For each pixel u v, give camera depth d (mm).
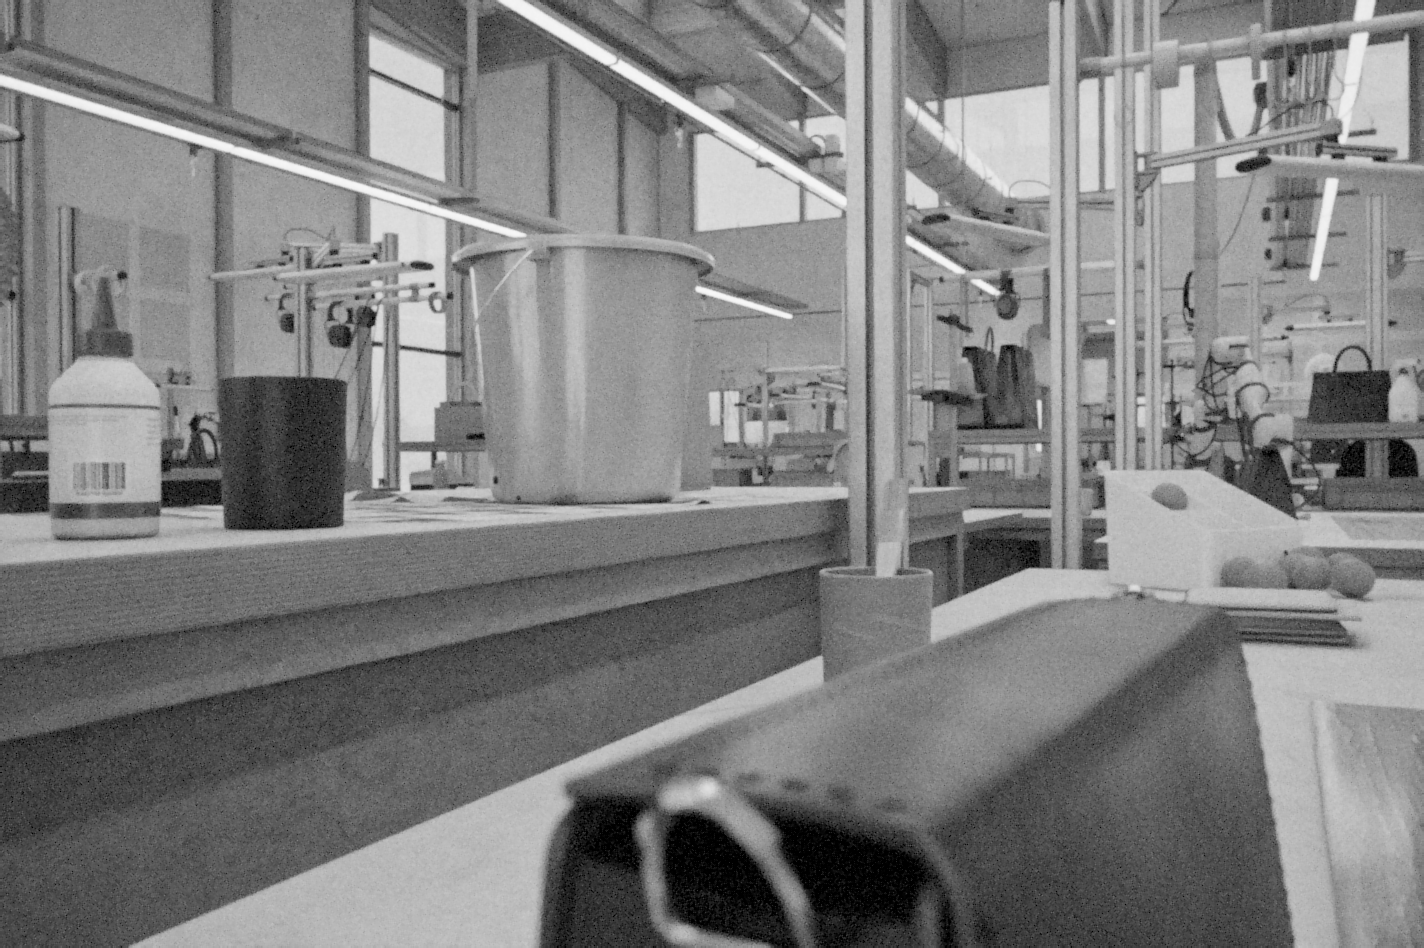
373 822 760
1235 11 14614
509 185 14610
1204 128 6031
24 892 548
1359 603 1523
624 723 1051
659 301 1234
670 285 1244
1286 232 10237
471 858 549
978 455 13658
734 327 17586
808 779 124
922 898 110
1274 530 1736
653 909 125
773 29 7798
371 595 718
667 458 1266
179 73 10224
